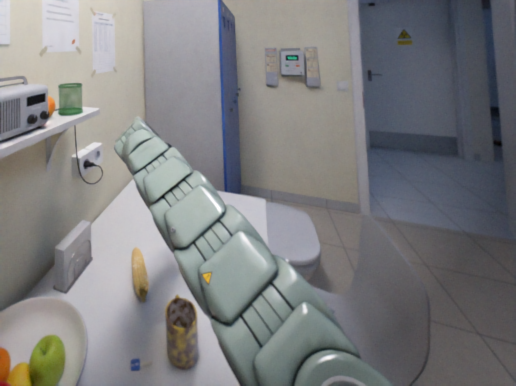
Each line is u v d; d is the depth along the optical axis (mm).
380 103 3696
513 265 1738
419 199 2483
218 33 1589
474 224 2131
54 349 591
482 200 2445
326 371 225
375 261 961
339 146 2372
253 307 280
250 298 284
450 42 3447
